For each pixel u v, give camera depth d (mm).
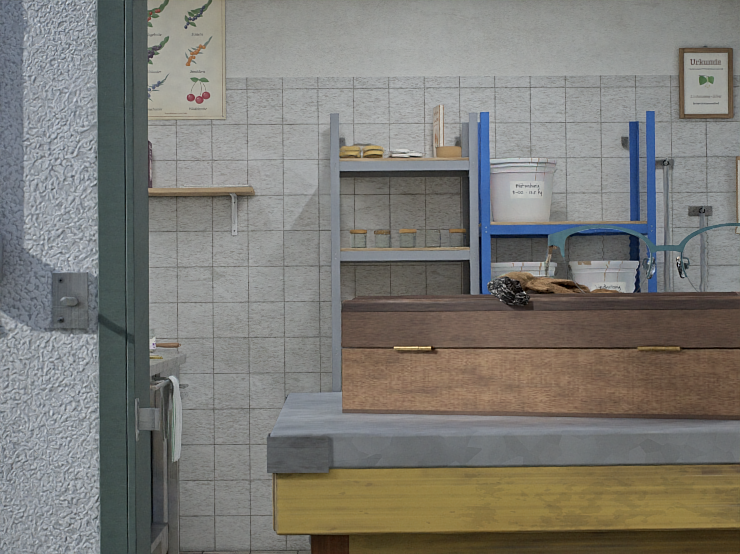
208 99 7838
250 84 7848
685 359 1057
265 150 7844
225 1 7851
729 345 1046
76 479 2629
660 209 7874
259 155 7844
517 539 991
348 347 1149
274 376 7829
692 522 973
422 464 970
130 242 2624
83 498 2629
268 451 967
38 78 2638
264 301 7834
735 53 7892
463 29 7870
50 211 2635
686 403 1057
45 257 2634
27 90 2637
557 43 7877
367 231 7847
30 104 2637
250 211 7839
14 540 2626
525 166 7475
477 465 971
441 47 7867
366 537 990
